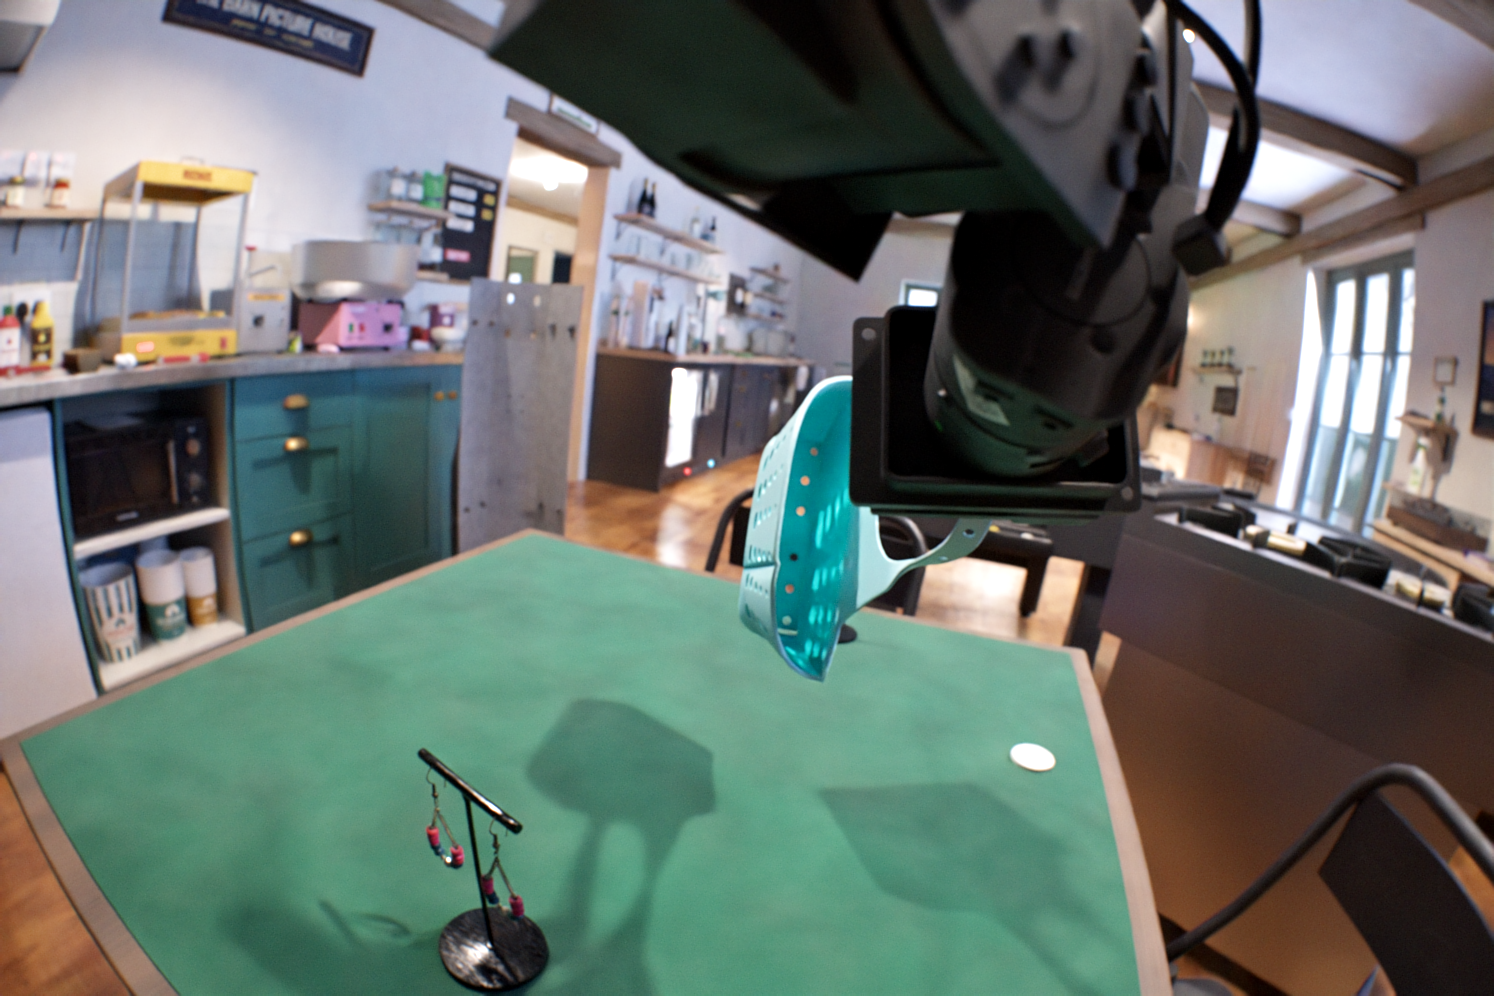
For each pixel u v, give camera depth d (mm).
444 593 699
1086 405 118
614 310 4293
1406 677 650
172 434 1329
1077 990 268
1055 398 119
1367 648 718
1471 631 560
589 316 4244
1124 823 421
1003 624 2791
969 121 70
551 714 507
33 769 241
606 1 63
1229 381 4932
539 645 620
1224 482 4625
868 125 80
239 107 1577
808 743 516
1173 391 6645
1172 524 1052
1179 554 1039
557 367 1550
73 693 1000
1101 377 118
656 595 786
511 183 5974
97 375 999
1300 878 751
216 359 1467
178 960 186
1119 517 1537
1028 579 2848
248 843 285
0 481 787
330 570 1907
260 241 1870
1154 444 5971
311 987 211
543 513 1644
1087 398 118
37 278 1052
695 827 401
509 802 393
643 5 63
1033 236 126
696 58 71
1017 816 432
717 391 5060
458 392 2382
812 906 340
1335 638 771
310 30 1703
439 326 2644
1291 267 3666
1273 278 4004
